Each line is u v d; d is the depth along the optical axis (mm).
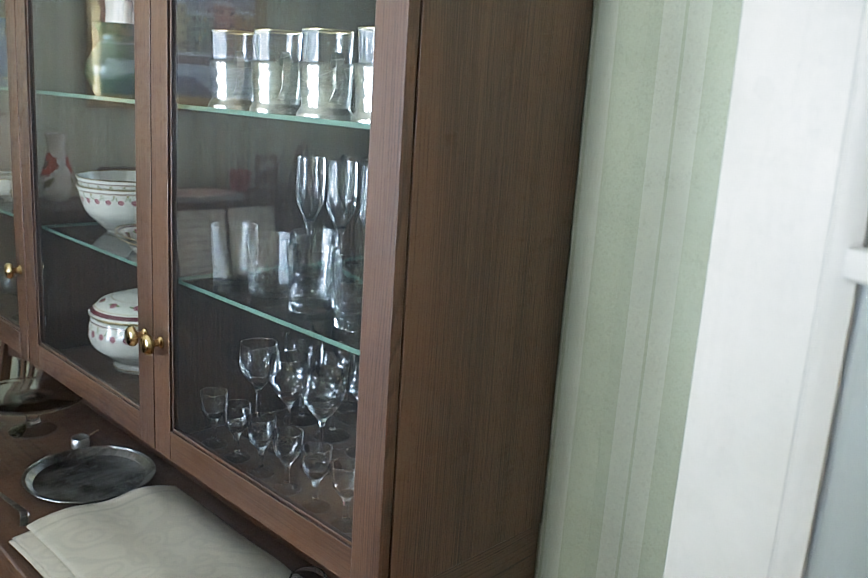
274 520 1180
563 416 1217
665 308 1079
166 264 1316
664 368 1090
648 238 1084
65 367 1669
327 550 1097
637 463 1136
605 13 1089
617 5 1075
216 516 1808
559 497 1239
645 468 1128
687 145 1030
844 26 633
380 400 983
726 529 759
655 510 1124
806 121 665
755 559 736
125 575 1531
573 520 1226
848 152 638
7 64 1706
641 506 1139
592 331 1163
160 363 1370
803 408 686
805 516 702
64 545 1627
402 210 930
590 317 1163
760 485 727
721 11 979
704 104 1008
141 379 1428
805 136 667
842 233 649
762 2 688
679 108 1032
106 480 1976
